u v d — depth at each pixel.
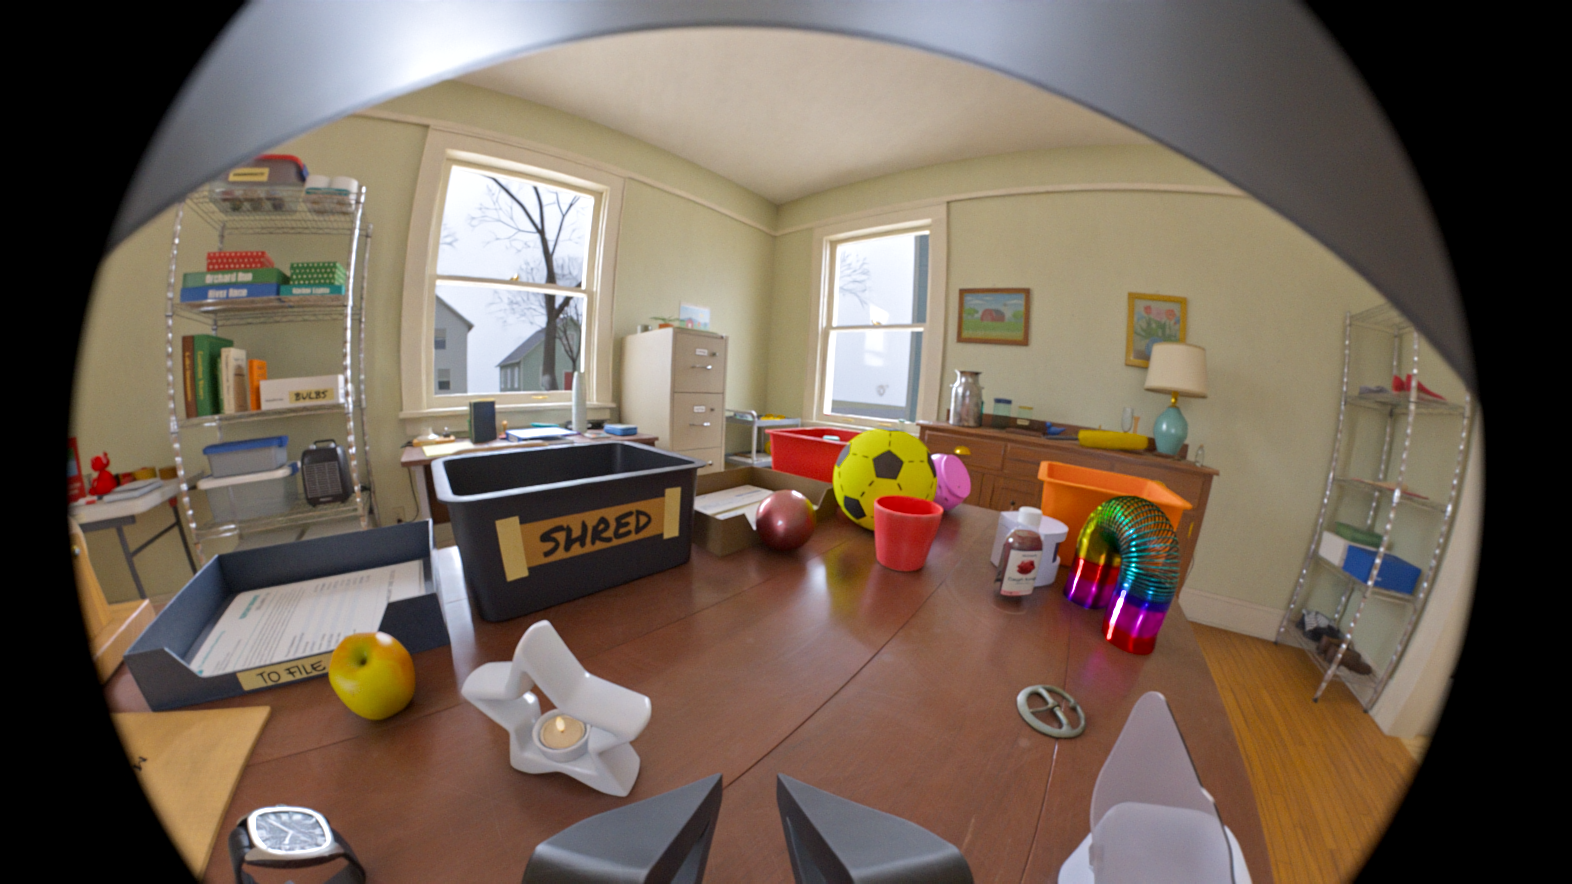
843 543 0.662
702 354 2.062
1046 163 1.663
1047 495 0.575
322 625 0.246
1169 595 0.321
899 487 0.627
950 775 0.218
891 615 0.439
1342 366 0.765
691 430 2.110
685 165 2.311
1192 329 1.345
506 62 1.097
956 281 2.216
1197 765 0.164
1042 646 0.361
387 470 1.411
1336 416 0.825
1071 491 0.542
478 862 0.122
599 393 2.255
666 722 0.264
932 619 0.429
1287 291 0.923
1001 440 1.774
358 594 0.315
